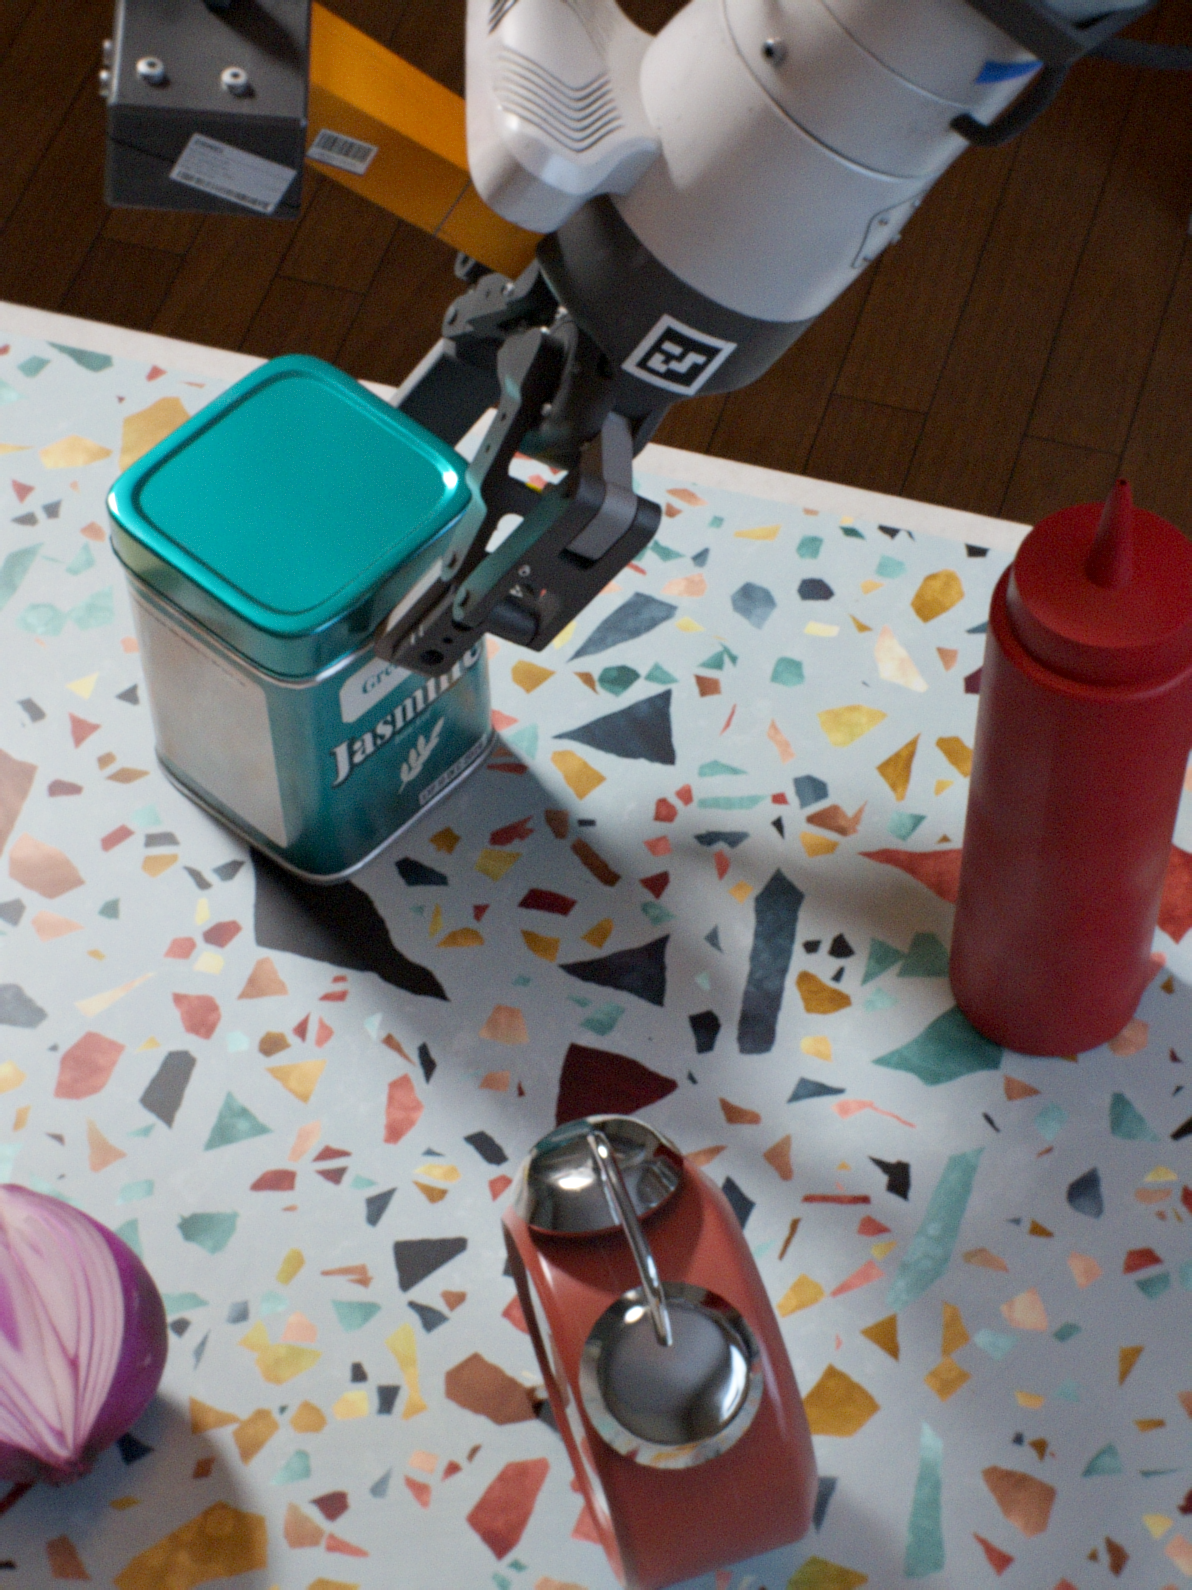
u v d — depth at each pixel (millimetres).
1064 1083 1028
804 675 1113
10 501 1159
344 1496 960
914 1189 1010
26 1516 958
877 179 878
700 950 1056
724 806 1086
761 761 1095
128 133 864
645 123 889
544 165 861
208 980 1053
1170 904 1062
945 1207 1006
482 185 869
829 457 2144
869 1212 1006
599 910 1065
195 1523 956
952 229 2248
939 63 849
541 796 1089
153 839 1082
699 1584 944
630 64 900
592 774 1093
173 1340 987
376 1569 948
